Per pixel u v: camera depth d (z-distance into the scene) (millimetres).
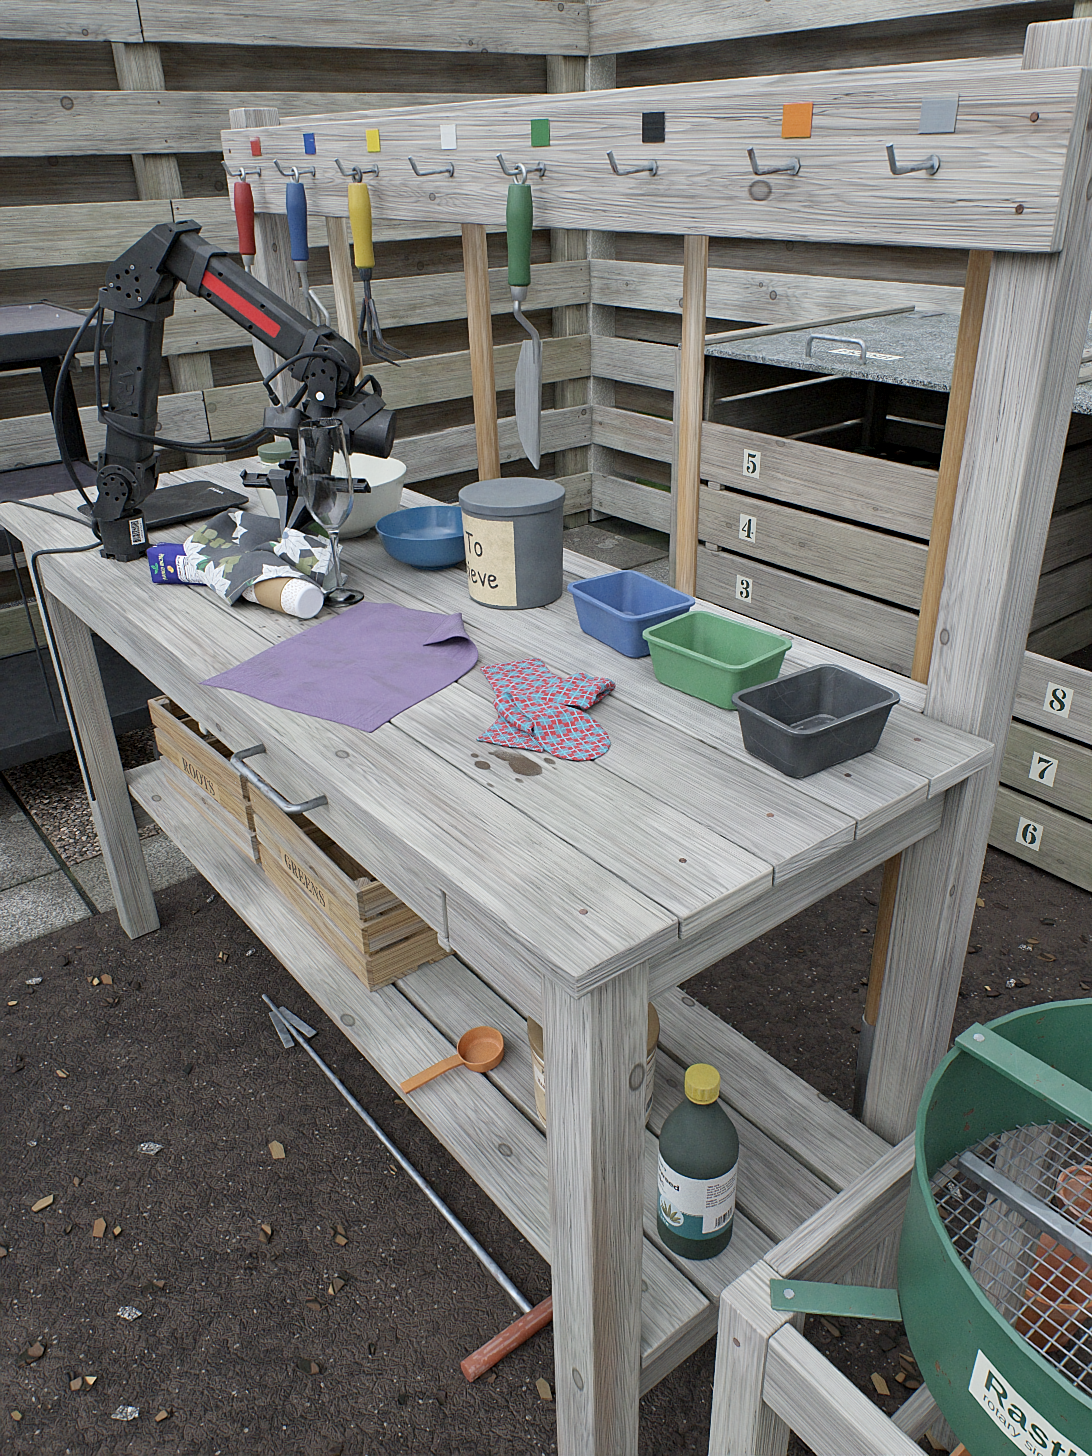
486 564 1295
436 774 973
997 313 876
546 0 3668
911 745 998
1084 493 2279
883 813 914
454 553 1412
